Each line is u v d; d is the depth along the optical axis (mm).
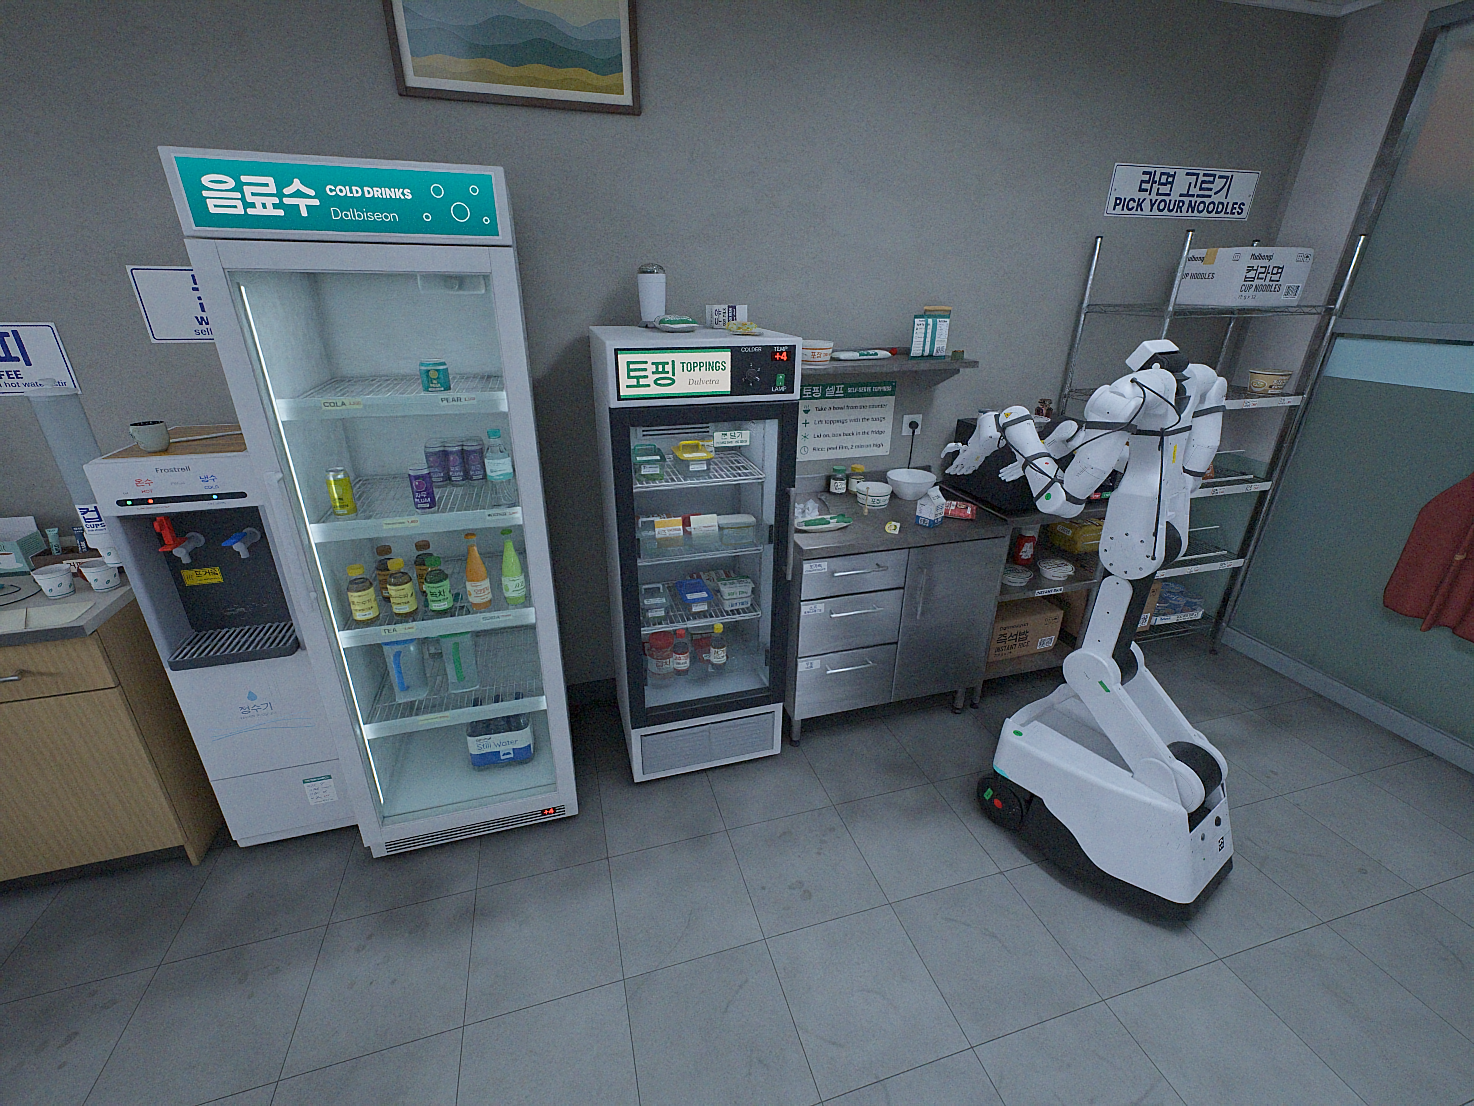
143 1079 1503
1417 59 2412
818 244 2358
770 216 2273
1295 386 2884
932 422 2783
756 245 2296
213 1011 1637
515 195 2031
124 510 1611
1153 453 1723
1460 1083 1523
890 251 2445
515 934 1824
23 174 1708
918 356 2420
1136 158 2592
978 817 2232
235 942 1803
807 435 2631
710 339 1778
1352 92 2588
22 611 1708
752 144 2171
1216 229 2827
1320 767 2485
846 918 1876
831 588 2261
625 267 2200
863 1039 1582
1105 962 1767
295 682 1895
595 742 2572
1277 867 2061
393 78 1843
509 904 1910
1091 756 1976
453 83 1875
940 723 2700
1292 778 2428
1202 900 1863
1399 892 1986
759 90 2117
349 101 1835
